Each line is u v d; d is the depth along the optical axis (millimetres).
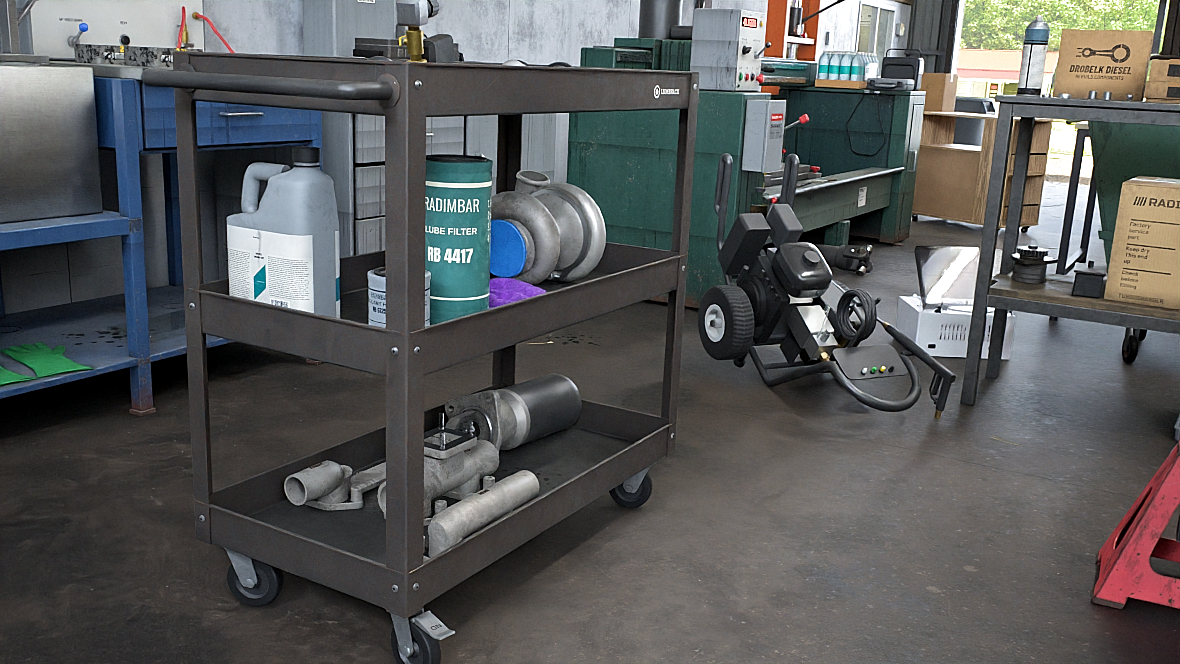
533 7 5491
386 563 1659
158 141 2806
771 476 2661
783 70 6032
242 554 1843
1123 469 2814
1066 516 2493
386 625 1891
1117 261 3077
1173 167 3657
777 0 7256
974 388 3293
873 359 3174
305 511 2019
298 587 2012
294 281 1723
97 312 3329
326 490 1993
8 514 2267
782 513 2442
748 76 4249
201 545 2164
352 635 1854
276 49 4108
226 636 1834
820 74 6350
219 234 3864
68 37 3060
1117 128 3723
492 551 1845
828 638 1911
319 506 2032
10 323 3158
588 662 1802
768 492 2560
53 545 2137
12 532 2185
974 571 2195
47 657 1749
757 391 3359
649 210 4445
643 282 2165
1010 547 2315
